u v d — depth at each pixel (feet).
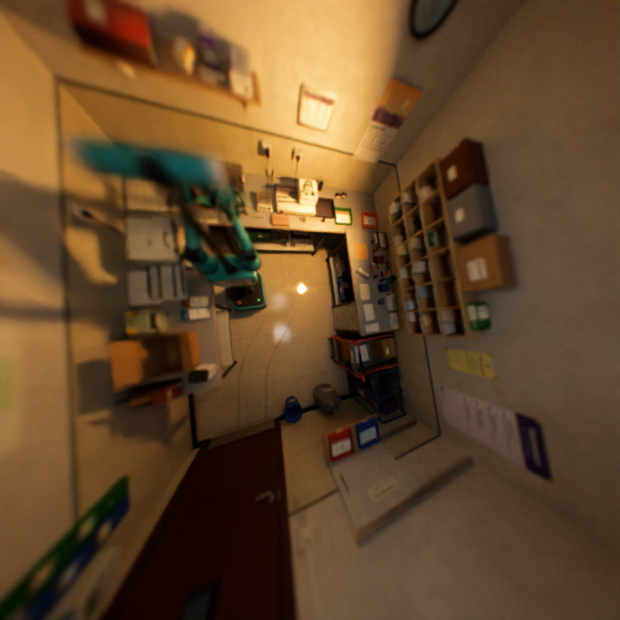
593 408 2.489
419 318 4.914
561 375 2.737
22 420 2.047
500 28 2.921
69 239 2.774
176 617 2.351
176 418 5.032
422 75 3.394
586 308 2.454
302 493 3.817
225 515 3.568
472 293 3.617
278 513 3.481
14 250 2.148
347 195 6.224
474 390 3.982
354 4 2.517
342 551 2.801
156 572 2.834
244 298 6.298
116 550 2.669
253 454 5.141
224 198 2.547
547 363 2.864
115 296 3.488
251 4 2.414
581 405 2.586
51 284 2.477
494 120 3.157
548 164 2.633
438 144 4.149
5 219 2.102
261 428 6.396
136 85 3.041
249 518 3.455
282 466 4.550
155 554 3.072
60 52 2.605
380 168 5.501
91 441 2.758
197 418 6.103
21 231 2.230
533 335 2.983
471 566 2.472
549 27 2.492
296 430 6.026
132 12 2.284
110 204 3.619
